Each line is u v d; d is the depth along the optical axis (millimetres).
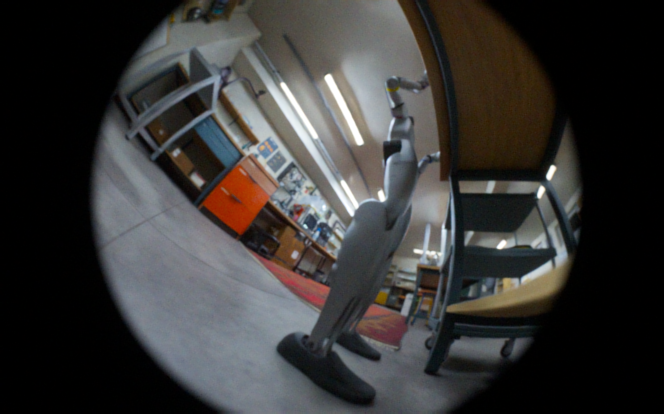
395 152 449
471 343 402
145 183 294
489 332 162
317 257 3521
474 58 210
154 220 214
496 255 311
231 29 852
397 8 619
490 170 459
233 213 1402
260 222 2353
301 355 146
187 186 1362
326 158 3049
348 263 245
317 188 3521
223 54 1122
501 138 339
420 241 3943
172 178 1170
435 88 382
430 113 1451
